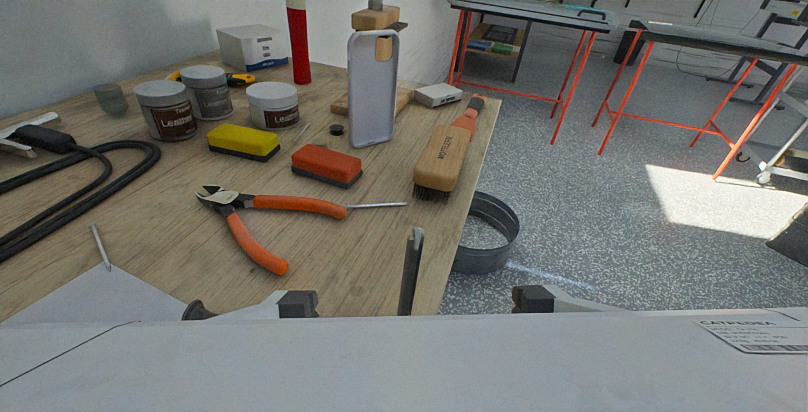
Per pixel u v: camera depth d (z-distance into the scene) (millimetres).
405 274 215
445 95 644
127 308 277
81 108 517
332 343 68
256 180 423
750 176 2592
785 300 1650
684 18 4522
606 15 2219
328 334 72
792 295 1680
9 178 383
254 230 358
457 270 1578
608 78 4199
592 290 1581
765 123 3513
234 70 692
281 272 310
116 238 332
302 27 609
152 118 448
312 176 433
